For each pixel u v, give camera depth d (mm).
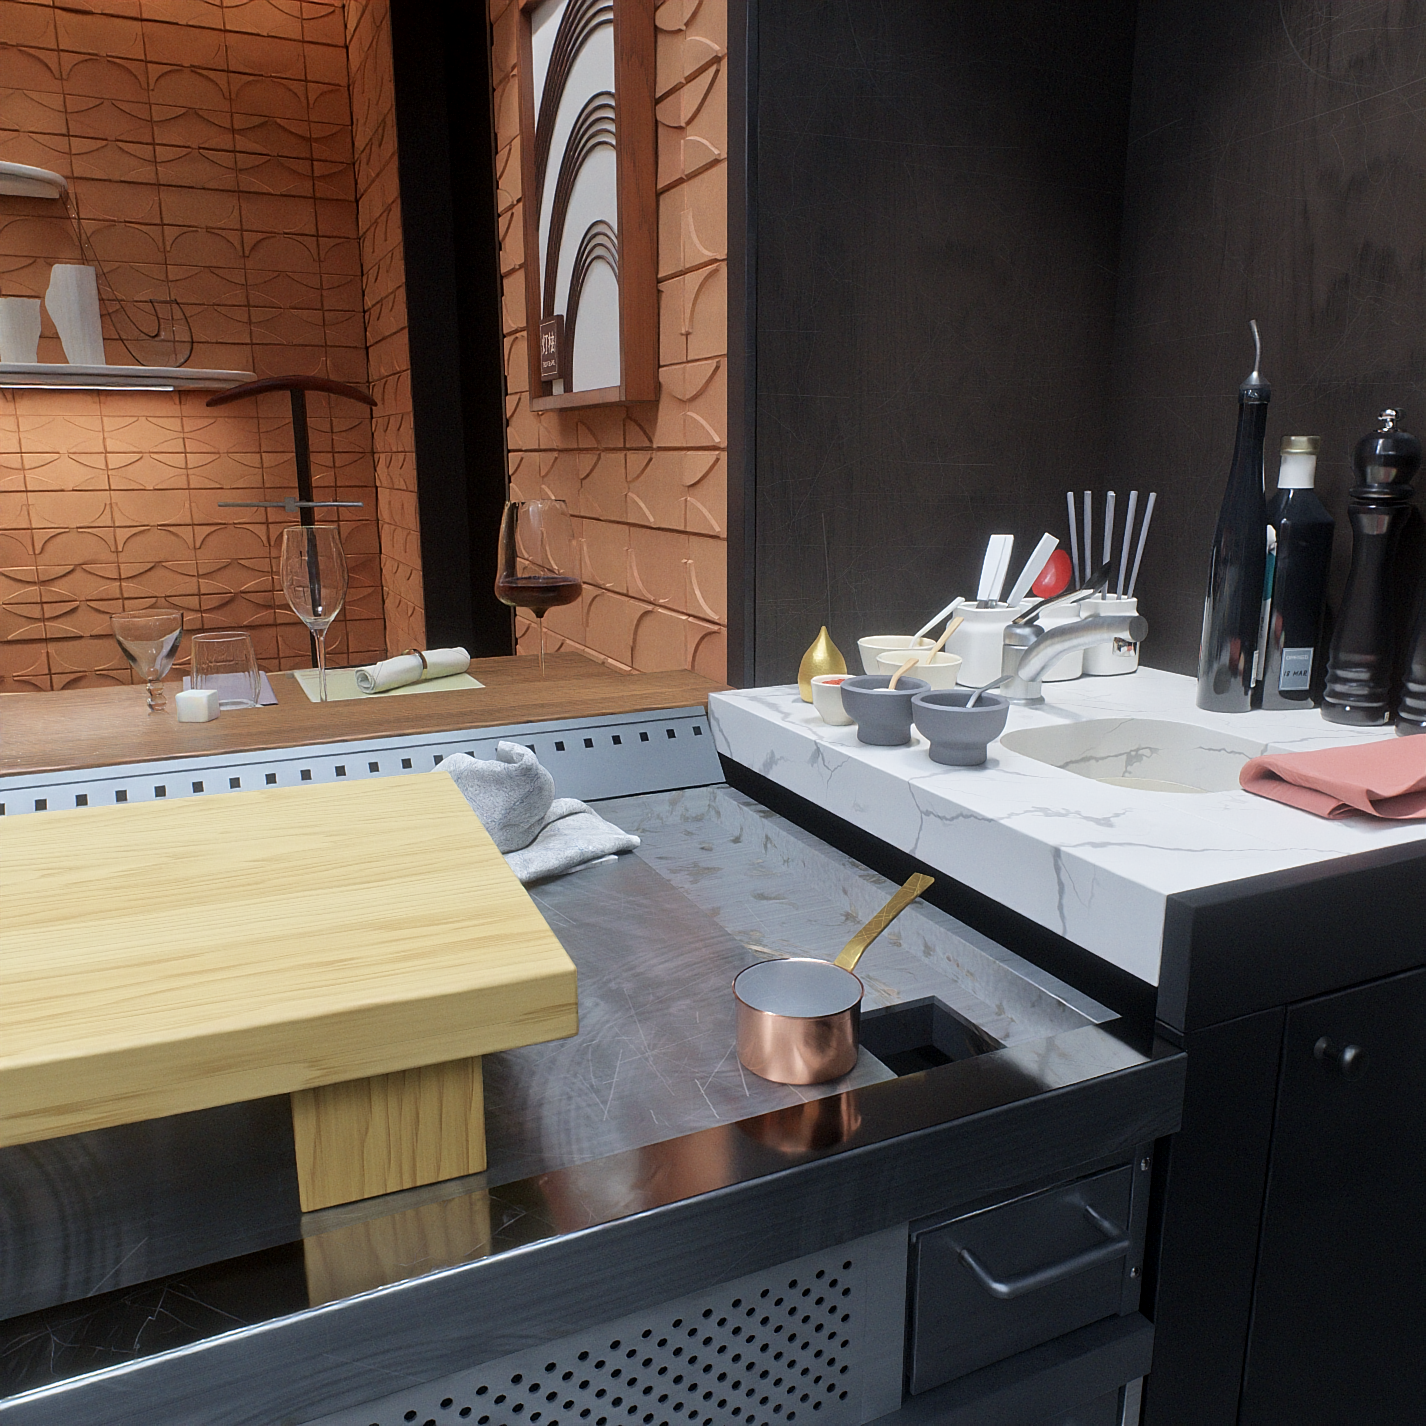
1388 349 1062
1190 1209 697
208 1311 456
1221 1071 683
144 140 3013
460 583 2937
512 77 1845
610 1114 595
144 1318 453
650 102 1340
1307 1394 794
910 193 1212
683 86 1287
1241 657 1104
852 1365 613
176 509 3223
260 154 3136
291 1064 481
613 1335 543
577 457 1725
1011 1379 656
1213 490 1255
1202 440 1262
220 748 1037
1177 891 668
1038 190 1279
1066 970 842
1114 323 1360
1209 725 1069
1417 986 751
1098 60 1278
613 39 1326
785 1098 610
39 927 567
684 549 1405
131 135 2999
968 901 943
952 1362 645
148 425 3153
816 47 1136
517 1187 533
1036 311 1310
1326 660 1150
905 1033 797
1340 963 711
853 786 969
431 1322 480
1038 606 1126
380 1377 475
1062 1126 619
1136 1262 698
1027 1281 608
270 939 552
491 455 3559
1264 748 1006
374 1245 494
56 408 3054
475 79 3323
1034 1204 647
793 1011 684
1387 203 1049
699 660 1395
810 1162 552
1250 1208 723
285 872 640
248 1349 448
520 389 1976
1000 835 796
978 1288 642
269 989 500
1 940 551
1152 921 674
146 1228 509
